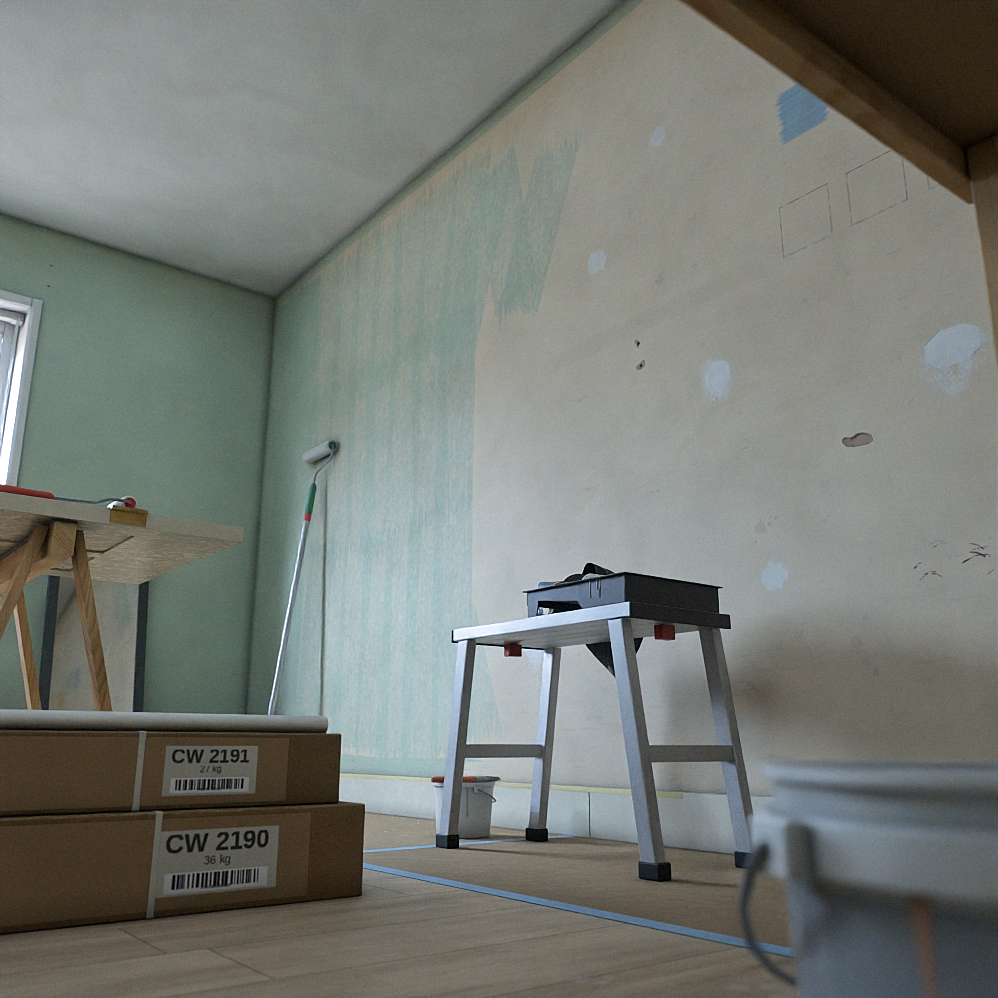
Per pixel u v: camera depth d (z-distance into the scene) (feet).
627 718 5.737
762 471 7.083
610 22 9.507
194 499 14.102
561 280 9.463
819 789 1.205
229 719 4.684
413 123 11.262
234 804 4.576
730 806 6.089
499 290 10.332
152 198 12.830
